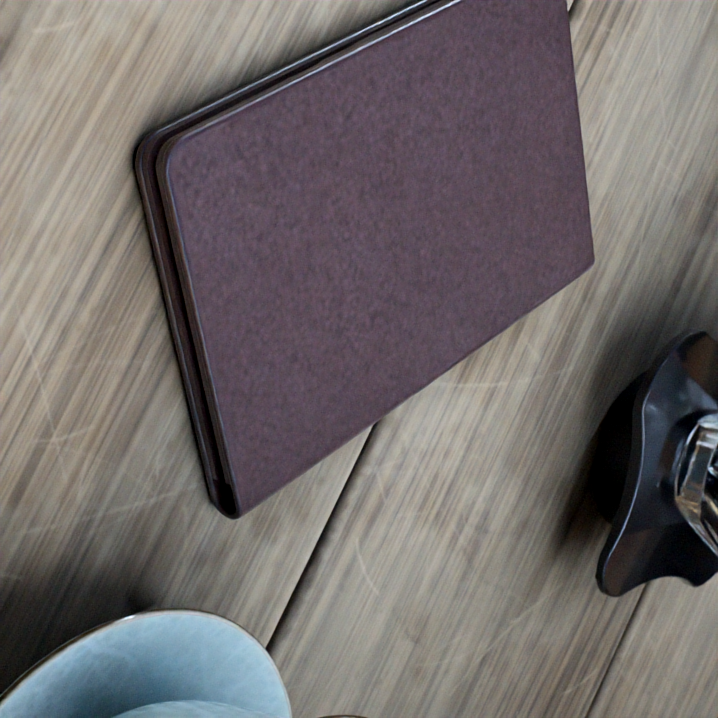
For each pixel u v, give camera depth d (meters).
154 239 0.373
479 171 0.439
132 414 0.382
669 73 0.518
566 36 0.456
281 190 0.387
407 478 0.460
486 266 0.449
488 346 0.476
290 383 0.402
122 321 0.374
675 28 0.516
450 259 0.437
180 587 0.404
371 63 0.401
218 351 0.382
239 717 0.342
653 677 0.587
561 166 0.465
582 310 0.507
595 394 0.522
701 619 0.605
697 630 0.605
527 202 0.457
